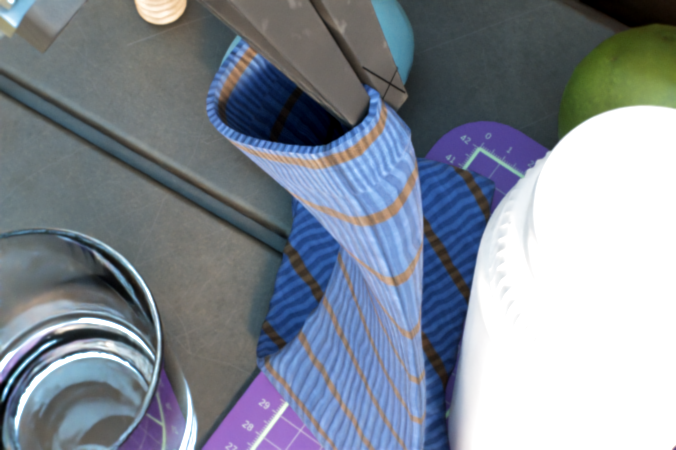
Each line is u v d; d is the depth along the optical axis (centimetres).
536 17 63.8
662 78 54.6
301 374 54.9
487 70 63.1
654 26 57.2
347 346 51.8
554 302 34.9
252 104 41.9
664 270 33.7
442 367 58.1
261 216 61.3
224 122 40.5
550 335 35.7
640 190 34.3
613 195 34.3
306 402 55.2
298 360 54.8
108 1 64.5
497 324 38.0
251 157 40.3
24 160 62.2
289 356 55.2
